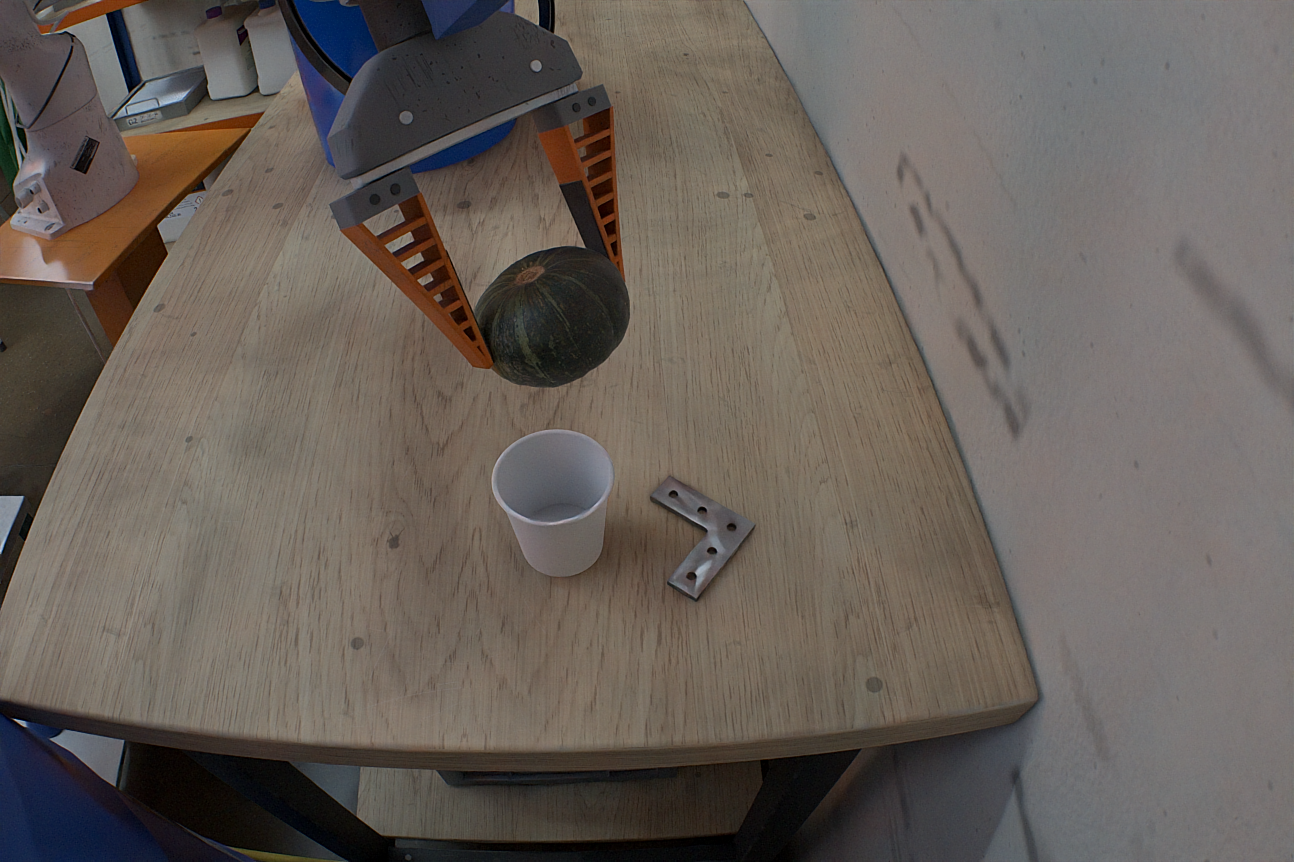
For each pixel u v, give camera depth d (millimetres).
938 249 515
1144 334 290
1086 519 344
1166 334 274
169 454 490
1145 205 277
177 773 1159
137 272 903
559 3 1081
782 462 486
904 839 581
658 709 380
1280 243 198
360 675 389
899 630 407
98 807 378
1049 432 381
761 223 659
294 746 365
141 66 1955
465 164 734
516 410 515
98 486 470
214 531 448
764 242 640
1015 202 397
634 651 402
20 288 2174
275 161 765
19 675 367
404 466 484
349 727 369
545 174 716
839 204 683
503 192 696
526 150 750
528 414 513
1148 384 290
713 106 817
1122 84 277
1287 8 165
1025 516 410
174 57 1958
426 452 492
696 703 382
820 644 403
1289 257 194
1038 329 386
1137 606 297
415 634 407
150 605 410
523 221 662
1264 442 216
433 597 423
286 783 646
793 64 863
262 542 444
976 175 441
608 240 370
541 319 330
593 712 379
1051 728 366
